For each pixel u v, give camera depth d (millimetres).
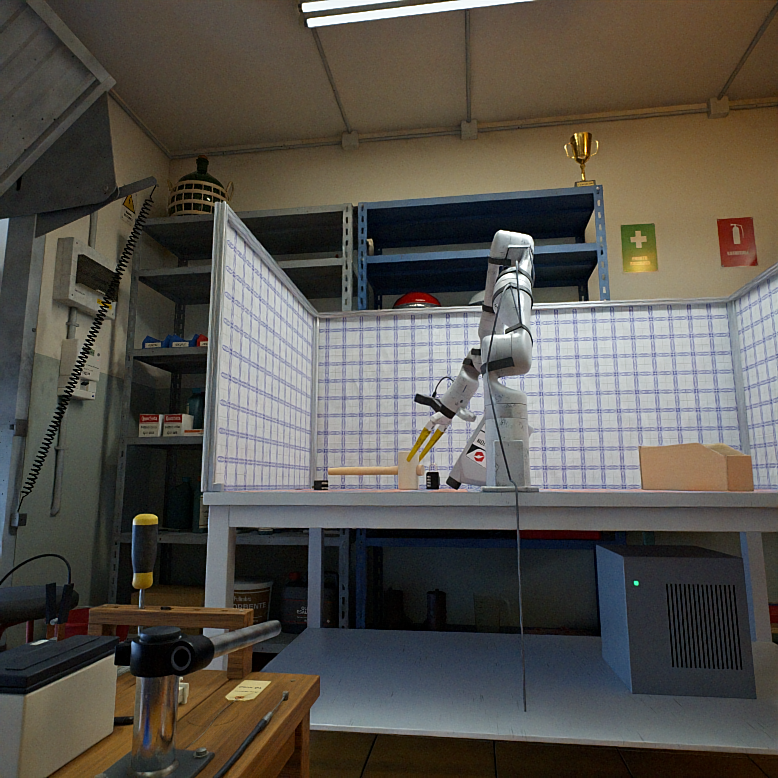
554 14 2294
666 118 2845
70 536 2358
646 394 2096
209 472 1295
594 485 2069
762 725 1221
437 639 1901
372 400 2223
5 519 2038
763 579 1901
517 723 1232
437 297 2872
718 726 1216
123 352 2750
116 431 2680
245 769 602
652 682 1403
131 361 2572
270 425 1749
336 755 1613
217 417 1322
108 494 2610
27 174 2231
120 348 2728
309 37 2412
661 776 1496
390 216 2661
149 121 2969
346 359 2263
